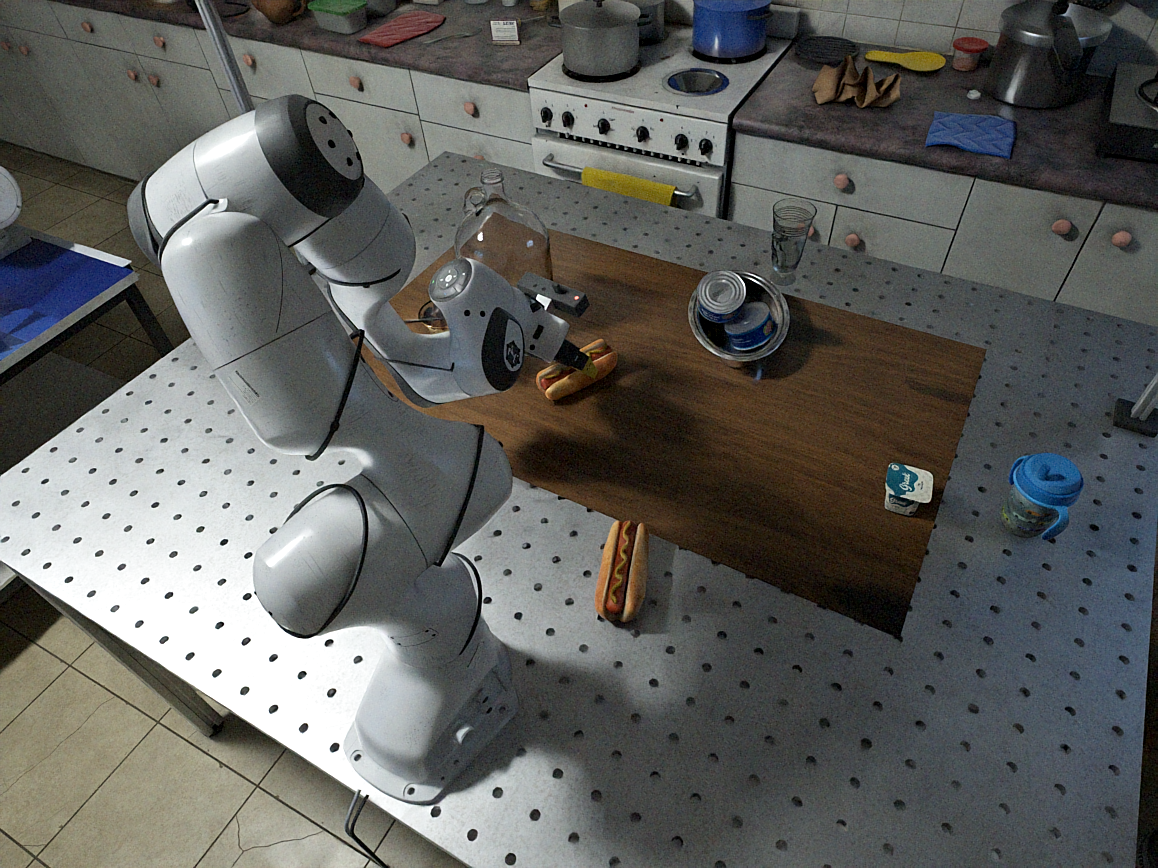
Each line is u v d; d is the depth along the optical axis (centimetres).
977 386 125.8
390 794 84.4
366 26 242.8
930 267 195.8
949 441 117.7
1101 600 98.3
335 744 89.9
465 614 78.0
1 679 190.4
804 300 143.0
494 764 87.0
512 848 81.0
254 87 268.3
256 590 63.0
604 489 113.8
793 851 79.8
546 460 118.2
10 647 196.4
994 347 132.2
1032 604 98.3
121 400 131.3
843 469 114.7
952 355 131.1
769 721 89.2
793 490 112.3
